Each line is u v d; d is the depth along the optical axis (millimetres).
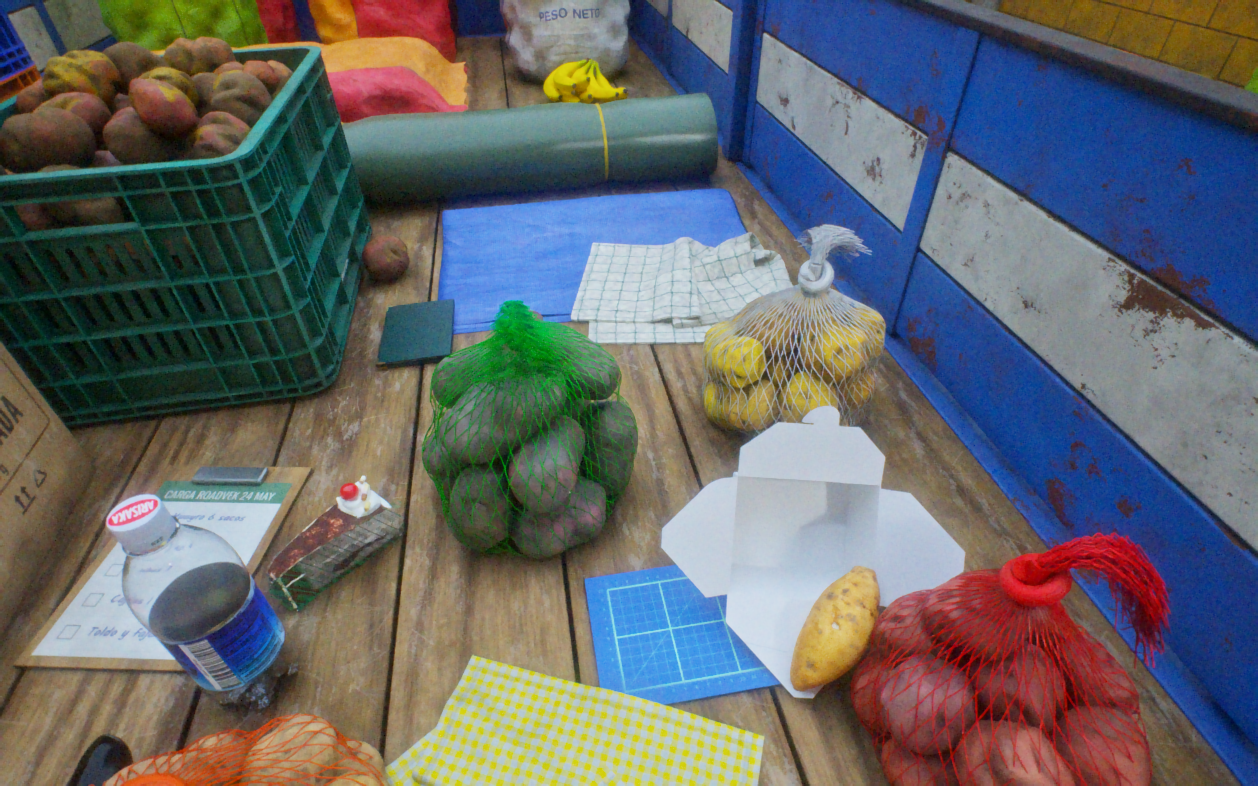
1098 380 597
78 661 580
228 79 782
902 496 561
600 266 1092
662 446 779
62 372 781
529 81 1997
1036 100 628
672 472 746
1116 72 536
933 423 799
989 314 734
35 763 520
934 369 844
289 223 779
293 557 601
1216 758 505
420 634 598
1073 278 611
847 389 697
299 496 730
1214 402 496
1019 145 656
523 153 1258
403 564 676
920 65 796
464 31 2502
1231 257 471
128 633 599
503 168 1266
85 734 536
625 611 608
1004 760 405
